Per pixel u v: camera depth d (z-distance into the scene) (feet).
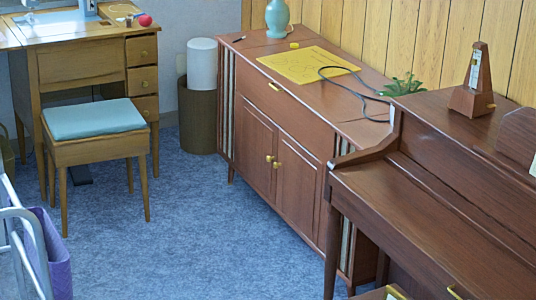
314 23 13.142
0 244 11.899
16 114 13.728
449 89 9.728
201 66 14.088
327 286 10.050
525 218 8.002
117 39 12.623
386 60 11.620
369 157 9.477
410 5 10.922
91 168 14.141
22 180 13.714
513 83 9.518
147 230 12.551
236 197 13.475
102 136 11.826
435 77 10.735
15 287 11.239
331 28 12.727
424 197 8.840
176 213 12.994
